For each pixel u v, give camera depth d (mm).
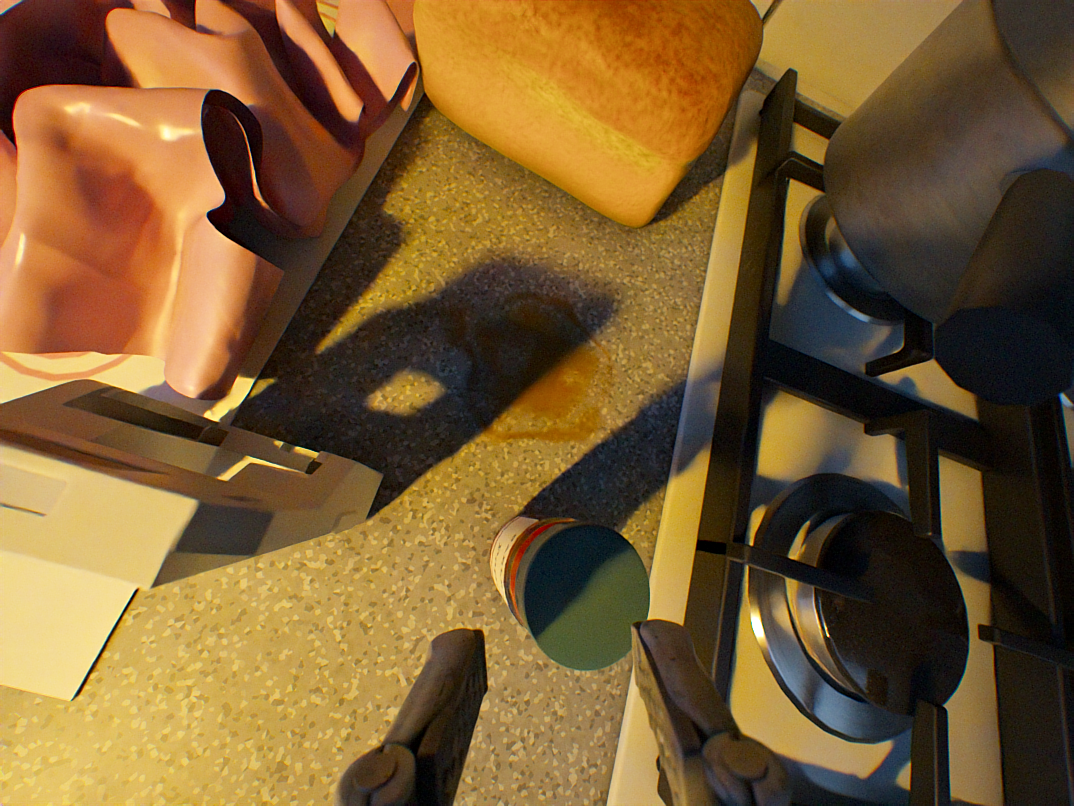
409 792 59
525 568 113
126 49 166
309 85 212
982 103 168
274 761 153
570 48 170
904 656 191
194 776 147
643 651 86
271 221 178
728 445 207
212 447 143
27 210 128
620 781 173
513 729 174
